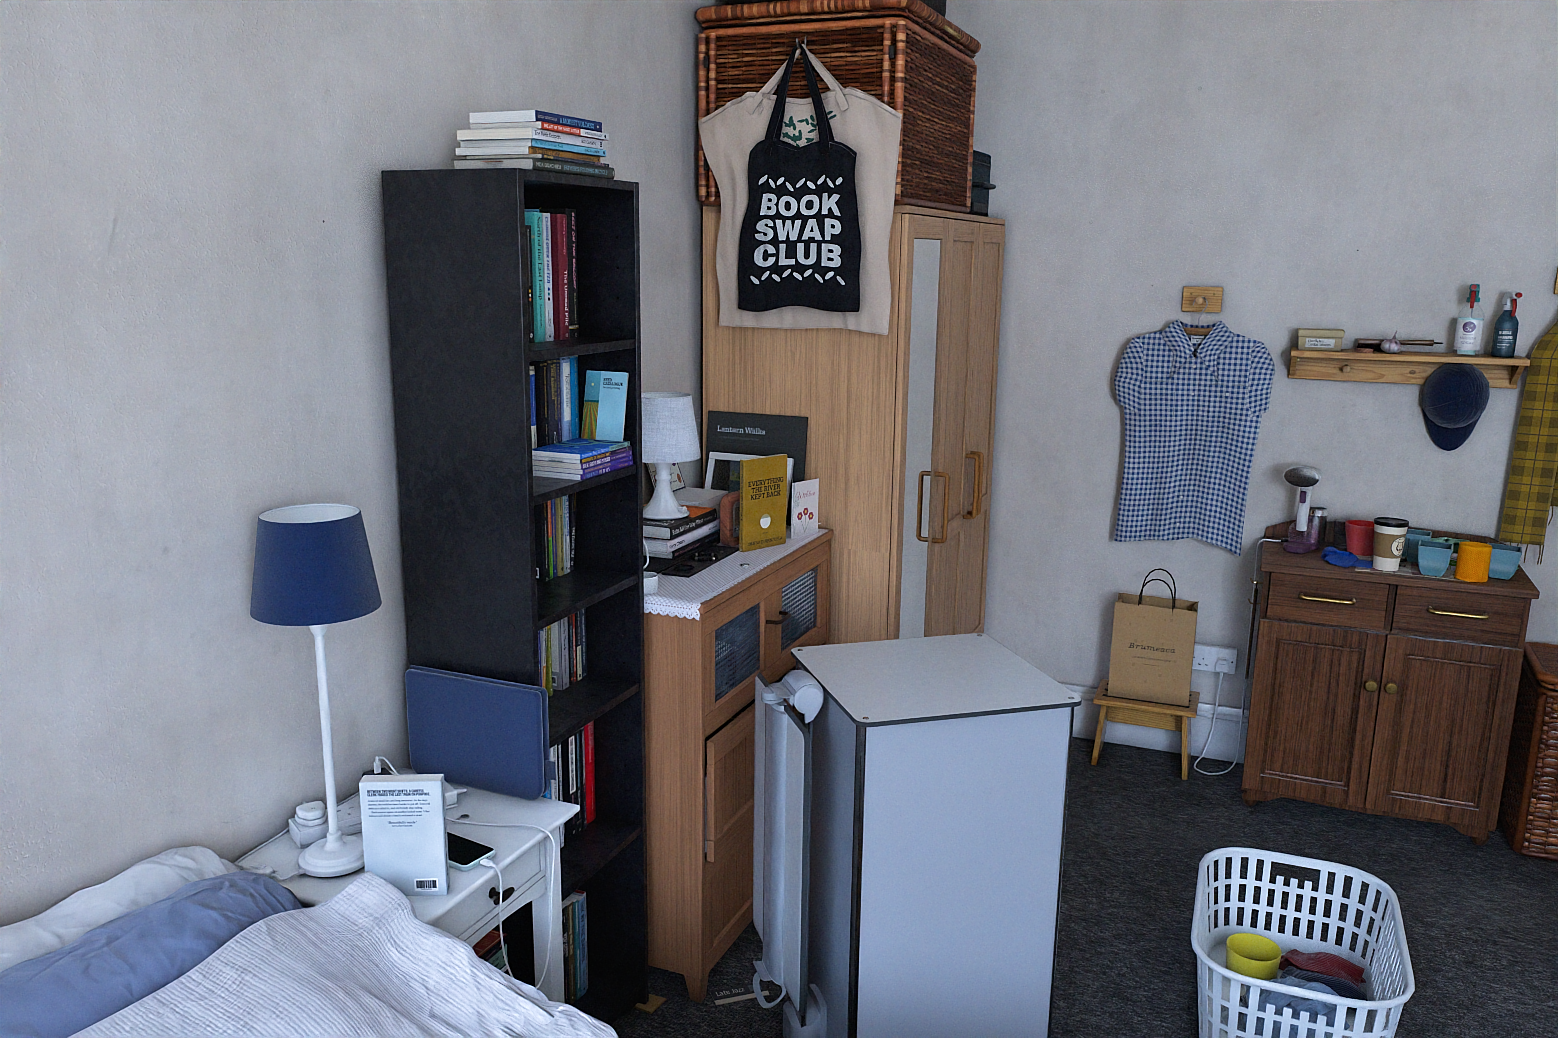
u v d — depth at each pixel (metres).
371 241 2.159
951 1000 2.349
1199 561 4.086
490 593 2.205
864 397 3.205
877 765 2.190
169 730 1.857
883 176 2.992
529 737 2.184
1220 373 3.845
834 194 3.018
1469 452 3.706
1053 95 3.971
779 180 3.057
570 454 2.305
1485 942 3.066
